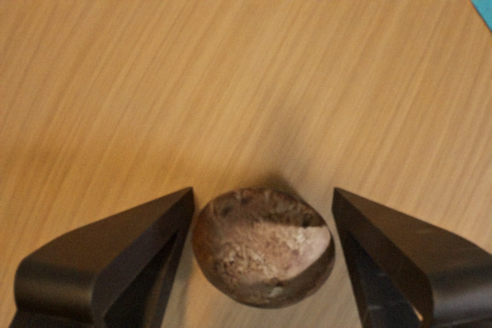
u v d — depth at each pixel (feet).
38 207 0.534
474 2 0.503
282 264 0.397
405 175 0.503
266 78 0.521
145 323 0.340
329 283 0.503
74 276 0.236
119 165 0.528
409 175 0.503
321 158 0.511
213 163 0.520
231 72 0.525
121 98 0.533
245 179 0.516
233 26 0.528
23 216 0.535
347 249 0.416
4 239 0.536
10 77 0.549
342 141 0.511
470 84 0.502
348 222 0.411
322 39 0.519
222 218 0.406
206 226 0.414
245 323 0.507
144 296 0.362
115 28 0.539
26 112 0.543
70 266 0.244
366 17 0.517
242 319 0.507
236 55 0.525
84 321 0.231
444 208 0.497
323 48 0.518
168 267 0.390
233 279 0.411
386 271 0.305
